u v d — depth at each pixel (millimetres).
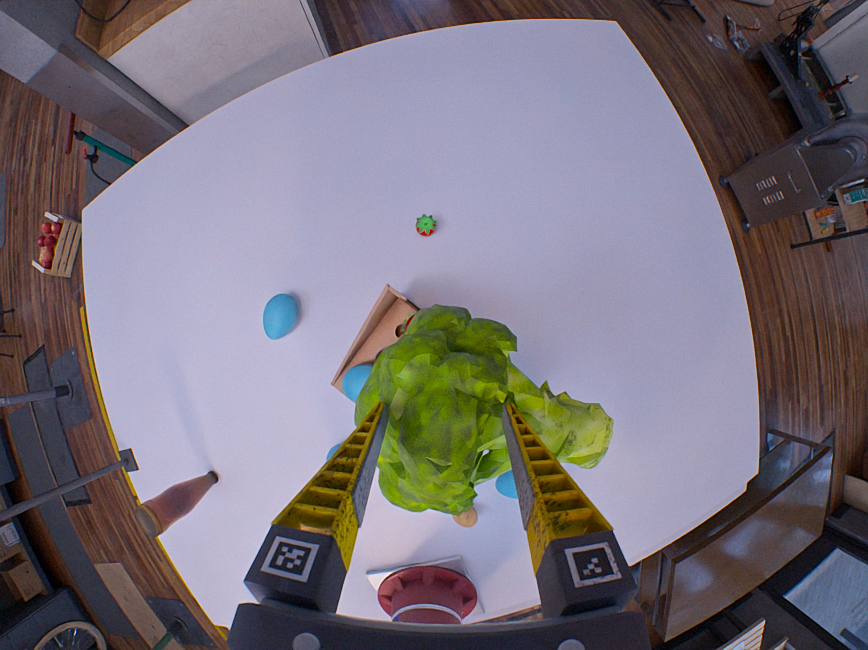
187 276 561
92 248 564
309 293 558
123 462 534
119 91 504
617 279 554
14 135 1330
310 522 89
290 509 86
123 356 563
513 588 557
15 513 242
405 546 558
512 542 556
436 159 556
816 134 691
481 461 210
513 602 557
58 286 1320
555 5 1287
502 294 556
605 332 554
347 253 558
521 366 556
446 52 555
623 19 1283
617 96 552
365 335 491
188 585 564
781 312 1280
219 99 842
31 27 238
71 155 1319
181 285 561
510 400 210
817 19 1253
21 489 1335
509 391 201
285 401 559
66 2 296
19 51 250
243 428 560
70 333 1319
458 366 154
